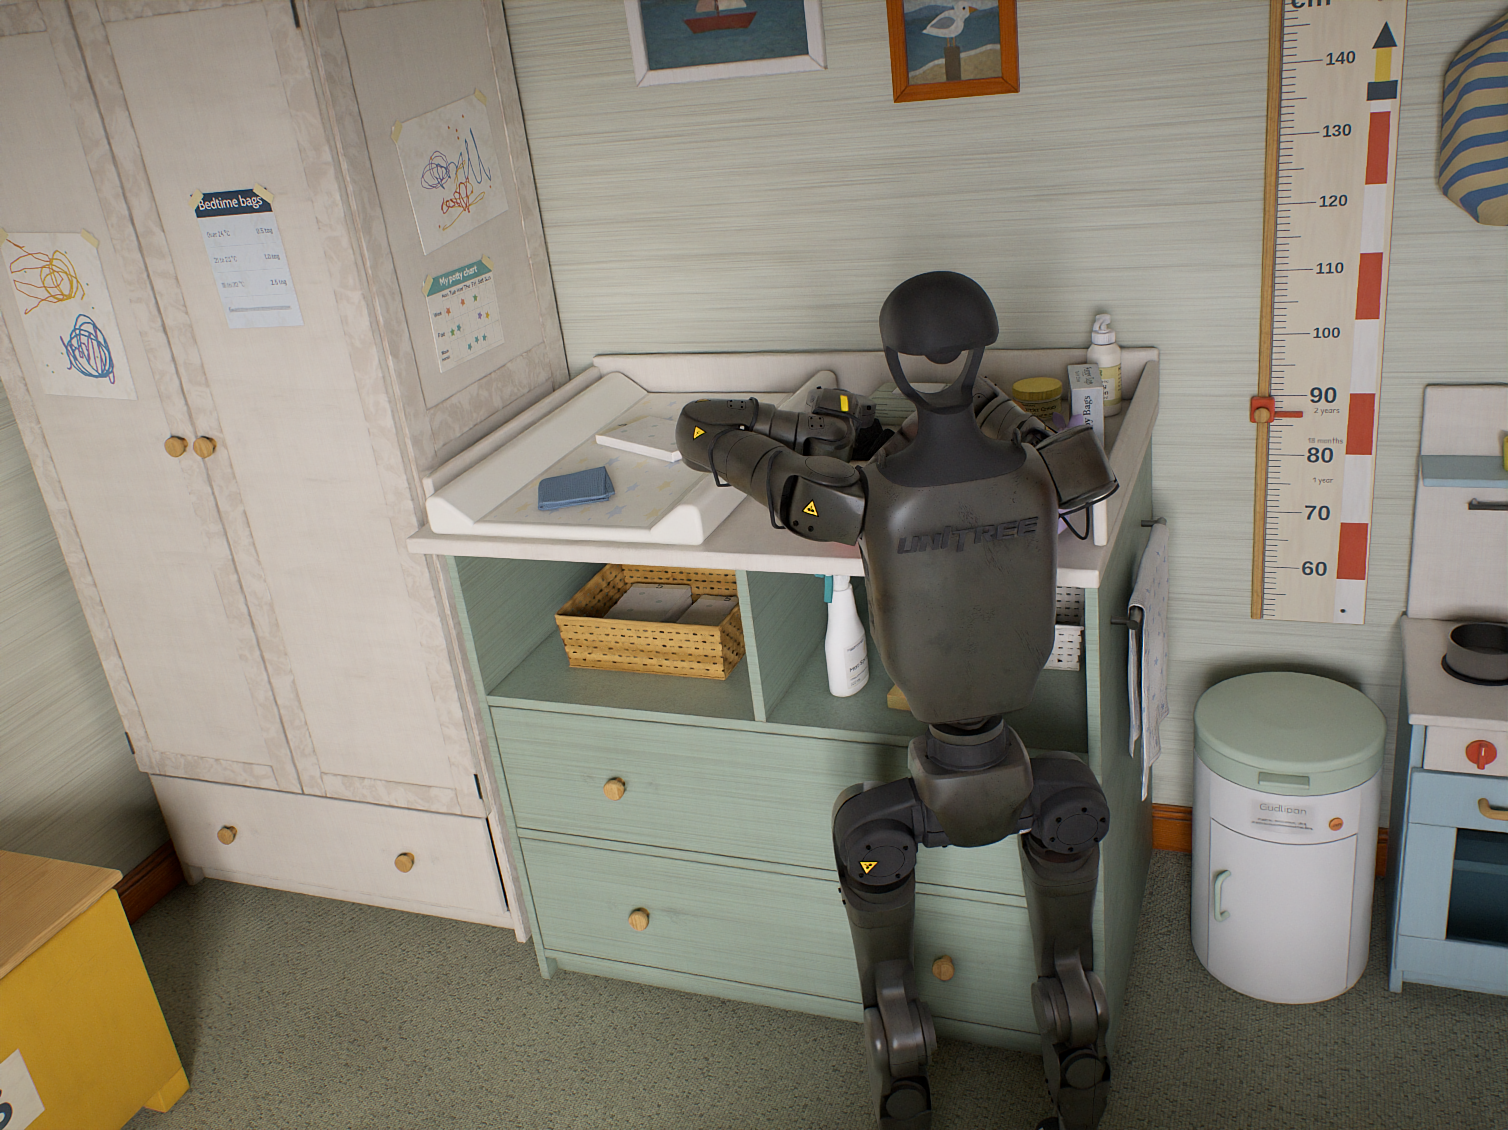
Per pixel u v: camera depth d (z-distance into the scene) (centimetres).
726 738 209.7
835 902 215.6
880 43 218.8
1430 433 209.7
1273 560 229.6
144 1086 224.3
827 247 236.3
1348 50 194.6
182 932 274.3
